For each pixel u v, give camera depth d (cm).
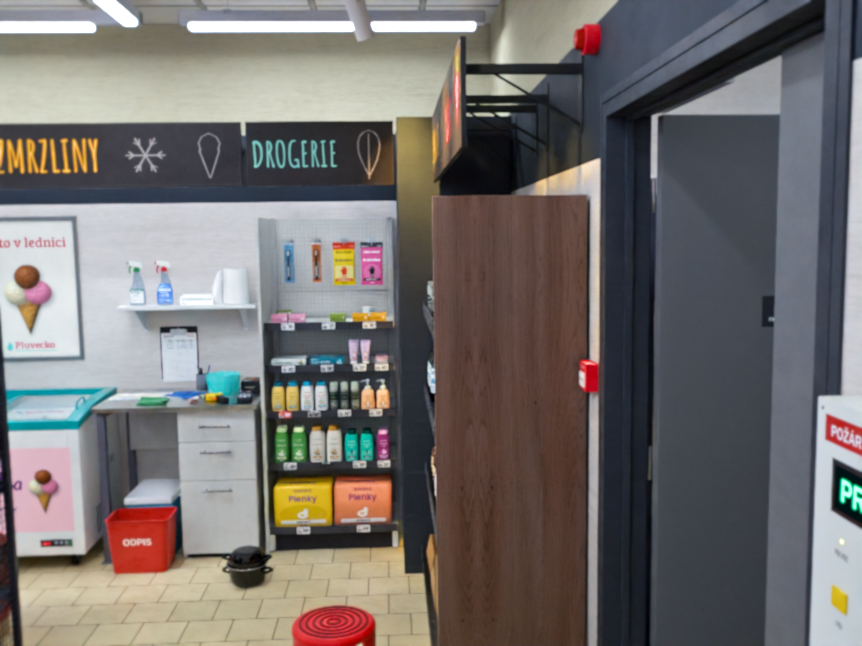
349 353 518.0
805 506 144.6
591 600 272.0
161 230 510.1
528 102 328.4
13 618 314.1
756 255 241.4
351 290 514.1
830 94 118.4
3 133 428.6
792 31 140.7
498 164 429.2
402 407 439.7
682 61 177.2
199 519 471.8
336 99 507.4
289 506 481.4
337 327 474.9
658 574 248.9
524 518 271.2
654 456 248.1
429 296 415.9
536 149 353.8
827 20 118.8
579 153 276.8
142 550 452.9
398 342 524.6
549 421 268.3
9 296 509.0
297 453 483.5
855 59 113.0
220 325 517.9
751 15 143.4
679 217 238.3
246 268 501.6
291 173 438.0
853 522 102.5
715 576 250.5
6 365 513.7
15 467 451.5
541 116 343.7
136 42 498.1
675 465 245.8
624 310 245.2
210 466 469.0
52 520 455.5
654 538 249.7
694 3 171.3
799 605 147.4
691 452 245.8
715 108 519.6
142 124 431.6
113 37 497.1
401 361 437.2
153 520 450.5
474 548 271.4
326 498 482.0
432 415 354.5
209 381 487.8
